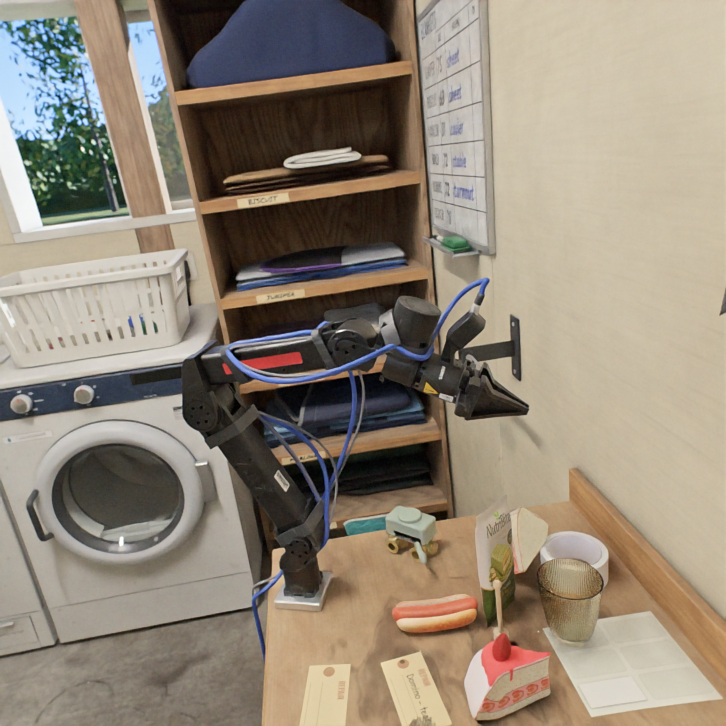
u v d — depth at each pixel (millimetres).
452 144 1626
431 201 1954
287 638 940
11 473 1911
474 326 768
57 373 1821
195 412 894
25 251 2495
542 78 1059
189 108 2116
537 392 1306
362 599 997
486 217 1418
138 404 1875
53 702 1931
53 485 1890
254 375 771
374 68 1888
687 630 842
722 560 769
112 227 2489
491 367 1617
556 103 1020
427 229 2065
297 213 2531
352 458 2546
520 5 1108
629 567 979
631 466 954
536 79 1084
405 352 787
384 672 855
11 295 1801
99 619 2123
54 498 1910
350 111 2423
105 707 1881
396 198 2524
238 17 1846
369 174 2190
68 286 1803
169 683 1929
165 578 2092
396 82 2169
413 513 1076
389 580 1031
